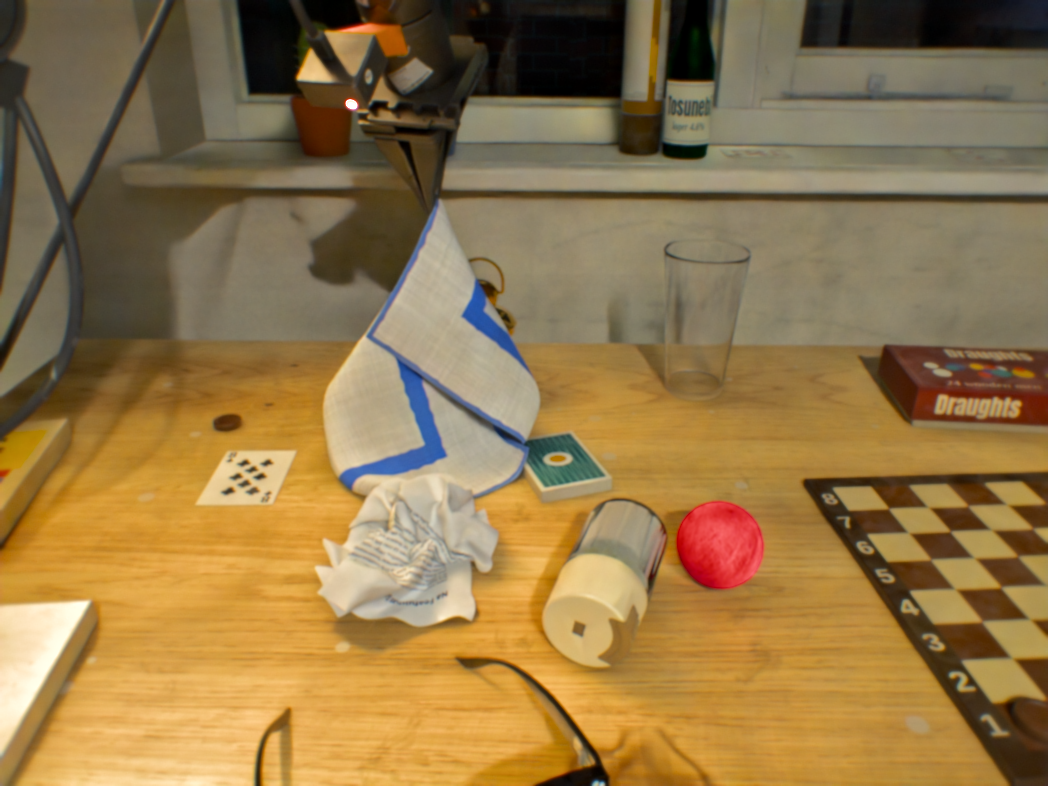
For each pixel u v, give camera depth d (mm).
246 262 1102
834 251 1096
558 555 609
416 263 674
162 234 1086
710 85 1037
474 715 472
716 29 1147
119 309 1131
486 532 591
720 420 809
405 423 701
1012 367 823
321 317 1136
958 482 693
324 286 1117
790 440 773
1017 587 568
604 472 694
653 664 510
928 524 636
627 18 1038
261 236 1087
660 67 1051
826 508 655
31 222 1079
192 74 1135
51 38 984
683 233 1085
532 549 616
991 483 692
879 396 861
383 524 628
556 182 1013
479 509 663
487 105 1172
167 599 561
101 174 1053
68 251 388
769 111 1163
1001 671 497
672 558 607
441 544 578
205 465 722
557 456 718
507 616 549
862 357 956
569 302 1126
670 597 568
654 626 541
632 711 476
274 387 867
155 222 1079
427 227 669
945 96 1176
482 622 543
